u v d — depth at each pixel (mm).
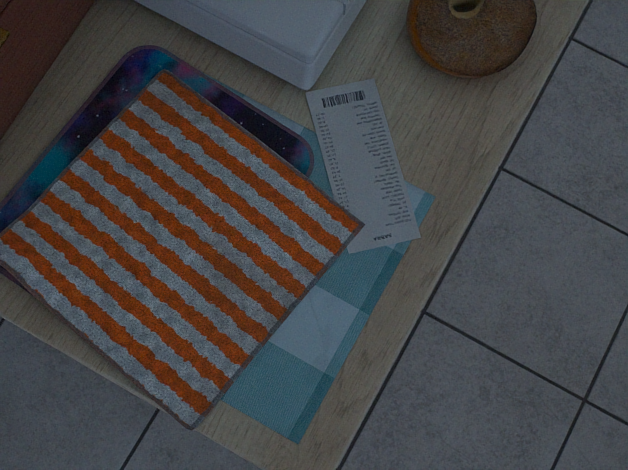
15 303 728
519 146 1599
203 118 772
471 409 1463
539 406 1468
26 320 725
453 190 770
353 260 749
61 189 748
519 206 1566
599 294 1527
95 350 720
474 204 767
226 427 706
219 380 712
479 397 1469
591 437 1457
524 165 1589
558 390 1477
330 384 719
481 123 789
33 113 776
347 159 774
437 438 1448
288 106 787
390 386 1469
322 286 741
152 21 806
